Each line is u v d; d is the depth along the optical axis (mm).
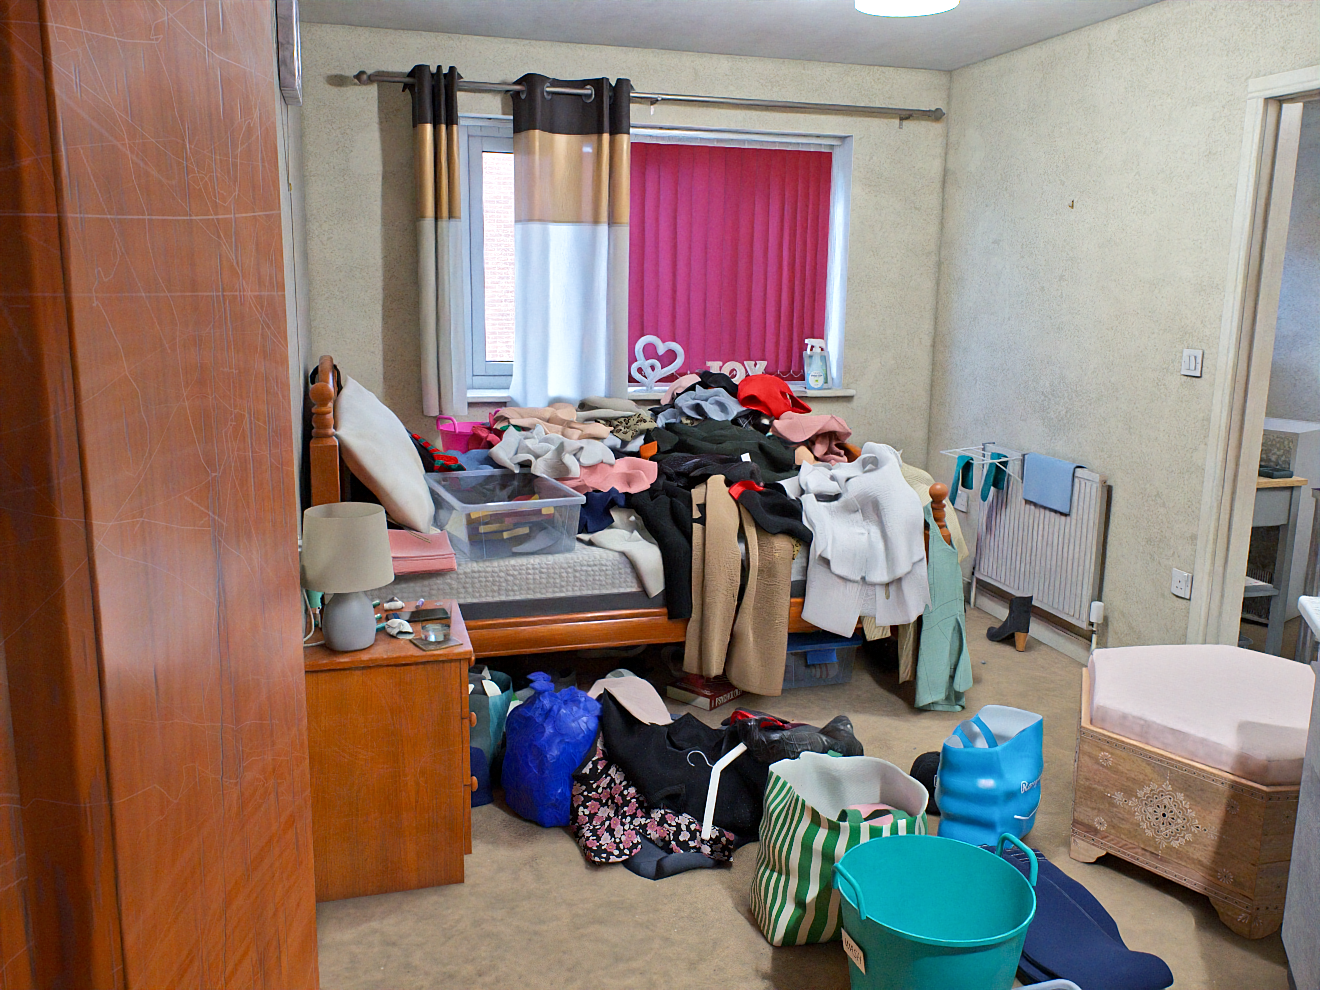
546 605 3417
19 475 153
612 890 2637
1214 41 3523
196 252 185
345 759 2520
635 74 4647
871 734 3560
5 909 159
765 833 2489
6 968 159
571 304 4692
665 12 3992
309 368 4141
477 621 3341
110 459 165
